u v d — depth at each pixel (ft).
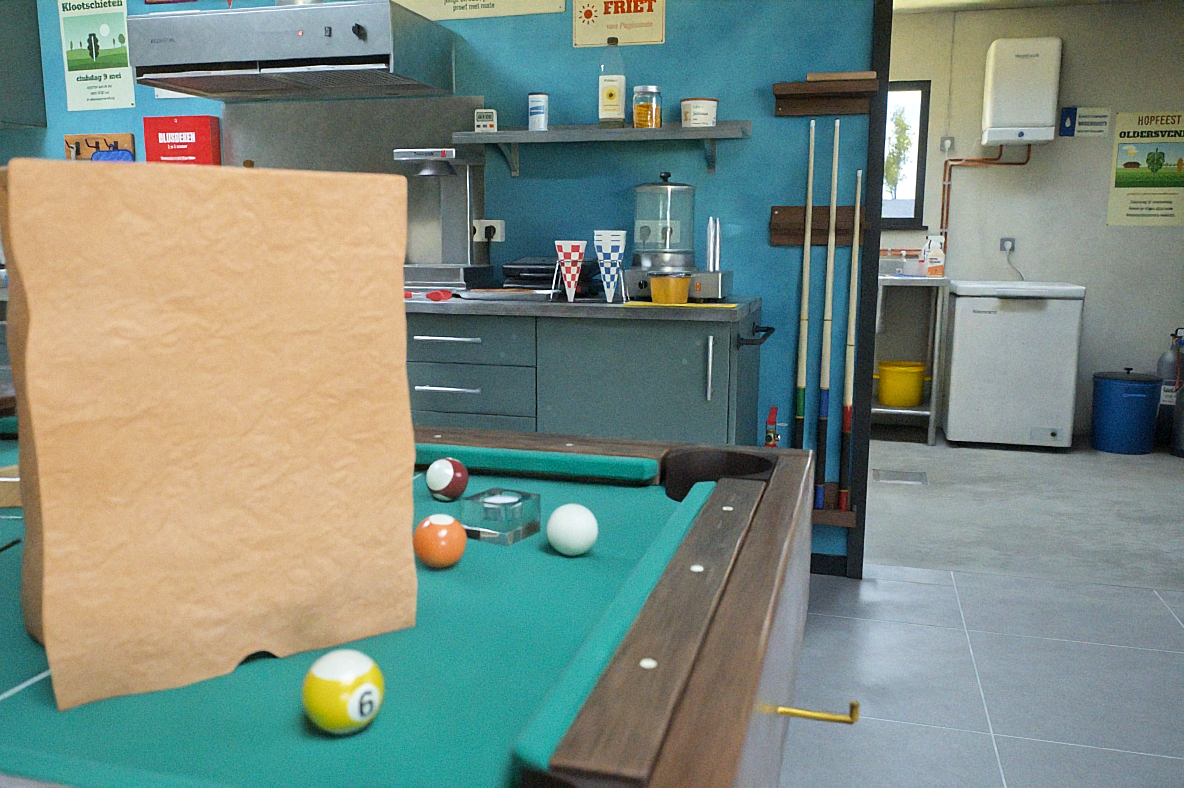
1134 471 15.060
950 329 17.073
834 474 10.206
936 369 16.585
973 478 14.564
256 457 2.259
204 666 2.244
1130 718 7.311
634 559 3.108
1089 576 10.373
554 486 4.005
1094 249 17.325
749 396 9.430
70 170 1.935
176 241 2.058
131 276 2.030
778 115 9.731
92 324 2.005
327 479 2.361
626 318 8.587
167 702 2.144
